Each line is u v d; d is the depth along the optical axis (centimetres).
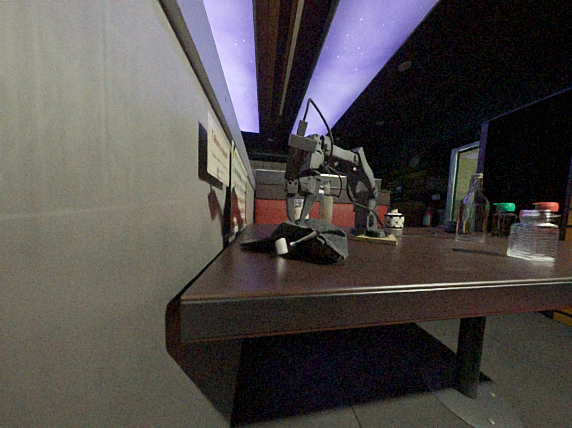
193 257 20.6
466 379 72.8
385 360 91.0
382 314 17.8
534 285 21.6
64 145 7.0
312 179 29.2
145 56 11.5
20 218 5.8
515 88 237.3
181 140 16.8
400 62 230.6
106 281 9.1
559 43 197.7
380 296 17.6
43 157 6.3
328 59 199.5
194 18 16.3
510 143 177.0
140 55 11.0
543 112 156.5
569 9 165.7
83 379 8.0
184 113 17.2
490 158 192.3
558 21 176.0
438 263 27.4
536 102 160.7
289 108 341.8
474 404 70.2
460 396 73.1
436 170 341.8
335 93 255.8
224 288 15.9
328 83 236.5
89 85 7.9
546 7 164.9
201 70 19.5
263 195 144.7
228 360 46.5
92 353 8.4
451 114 318.2
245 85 246.9
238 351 68.7
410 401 71.4
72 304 7.5
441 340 107.4
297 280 18.4
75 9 7.3
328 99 270.0
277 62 236.7
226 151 30.6
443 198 327.0
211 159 22.1
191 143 19.1
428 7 146.0
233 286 16.3
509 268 26.2
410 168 403.2
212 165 22.6
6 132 5.4
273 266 22.6
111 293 9.4
